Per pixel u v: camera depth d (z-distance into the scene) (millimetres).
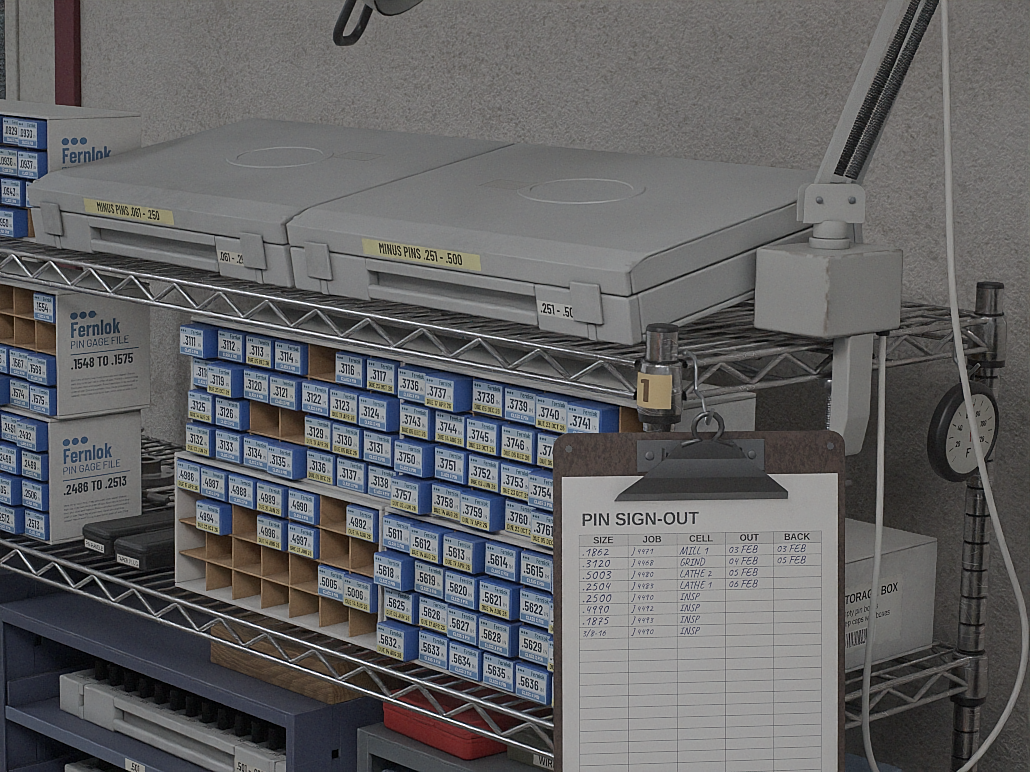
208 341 2308
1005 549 2086
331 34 3061
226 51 3219
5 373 2583
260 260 2227
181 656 2461
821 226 1985
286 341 2242
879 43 1973
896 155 2449
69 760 2718
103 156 2564
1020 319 2362
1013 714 2417
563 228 2025
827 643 1875
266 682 2379
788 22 2531
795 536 1869
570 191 2153
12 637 2659
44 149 2526
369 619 2225
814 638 1873
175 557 2387
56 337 2509
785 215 2028
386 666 2139
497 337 1984
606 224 2022
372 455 2161
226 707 2484
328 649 2188
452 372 2092
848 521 2272
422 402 2097
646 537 1850
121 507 2606
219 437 2319
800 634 1871
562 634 1842
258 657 2265
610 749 1850
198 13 3254
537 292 1978
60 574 2707
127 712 2575
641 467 1848
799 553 1869
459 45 2894
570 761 1845
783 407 2591
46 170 2523
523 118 2829
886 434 2495
